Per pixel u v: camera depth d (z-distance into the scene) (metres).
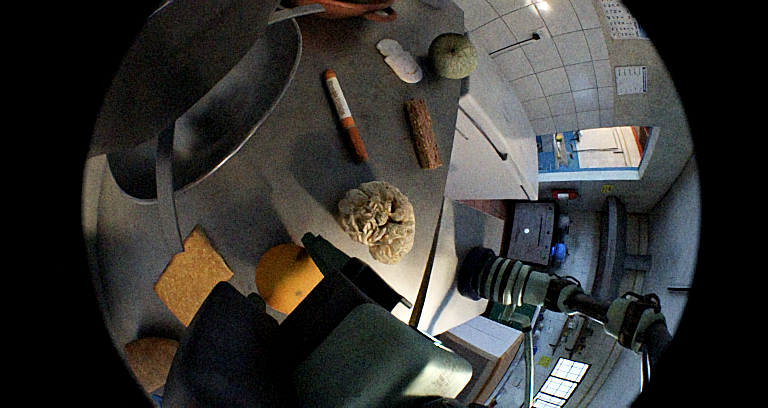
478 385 0.710
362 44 0.200
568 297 0.213
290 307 0.109
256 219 0.148
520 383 1.466
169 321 0.062
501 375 0.876
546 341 1.567
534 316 1.634
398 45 0.226
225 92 0.110
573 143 2.040
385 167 0.231
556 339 1.444
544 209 1.938
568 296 0.214
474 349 0.874
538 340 1.688
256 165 0.146
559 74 0.500
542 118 0.888
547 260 1.717
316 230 0.185
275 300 0.104
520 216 2.240
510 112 0.615
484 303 0.612
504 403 1.403
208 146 0.110
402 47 0.242
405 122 0.248
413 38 0.257
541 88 0.671
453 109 0.315
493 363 0.727
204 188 0.113
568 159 2.128
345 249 0.204
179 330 0.070
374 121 0.219
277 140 0.156
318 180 0.184
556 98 0.663
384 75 0.225
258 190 0.149
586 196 1.409
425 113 0.246
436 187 0.285
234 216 0.134
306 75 0.164
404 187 0.249
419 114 0.238
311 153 0.178
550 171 1.588
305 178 0.176
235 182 0.134
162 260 0.074
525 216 2.171
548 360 1.349
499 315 2.086
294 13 0.081
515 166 0.647
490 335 1.037
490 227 0.584
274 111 0.150
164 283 0.069
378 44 0.206
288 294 0.107
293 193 0.170
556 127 0.878
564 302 0.212
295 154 0.169
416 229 0.263
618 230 0.922
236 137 0.120
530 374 0.252
